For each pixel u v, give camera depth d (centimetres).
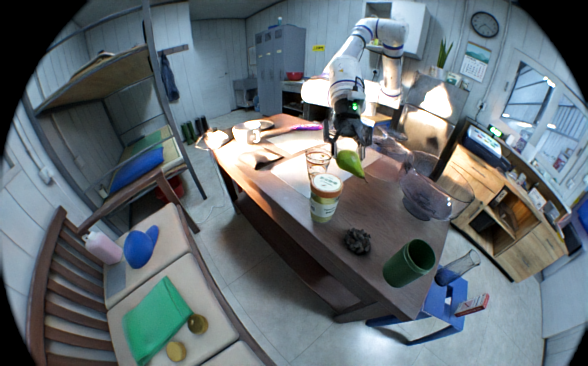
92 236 36.2
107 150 97.1
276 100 248.6
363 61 145.1
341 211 43.1
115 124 120.9
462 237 118.6
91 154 65.0
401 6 53.8
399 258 26.2
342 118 36.6
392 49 47.6
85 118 51.9
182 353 33.1
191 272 54.9
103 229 65.6
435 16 49.0
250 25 199.3
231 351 38.5
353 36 42.5
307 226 39.5
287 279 96.0
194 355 35.1
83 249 37.9
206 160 185.6
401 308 26.5
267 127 77.8
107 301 36.9
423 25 58.8
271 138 72.1
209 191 145.9
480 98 75.9
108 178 91.5
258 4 132.7
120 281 45.1
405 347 66.0
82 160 49.5
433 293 47.7
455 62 72.6
